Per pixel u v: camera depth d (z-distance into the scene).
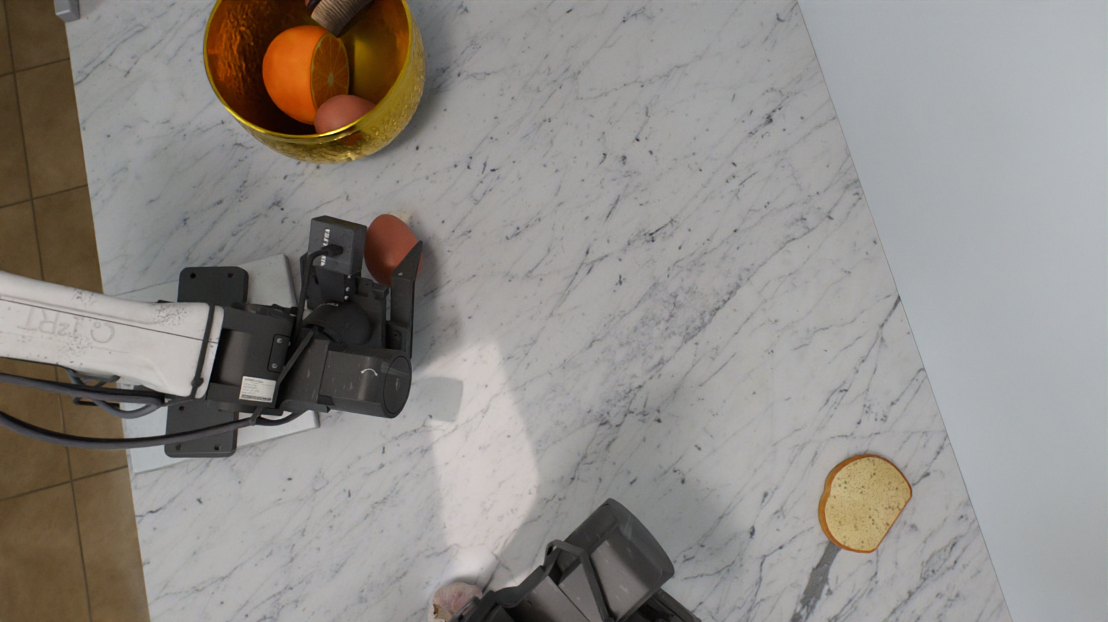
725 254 0.766
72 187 1.654
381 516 0.725
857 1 0.690
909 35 0.621
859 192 0.775
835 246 0.765
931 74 0.604
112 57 0.820
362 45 0.786
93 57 0.821
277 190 0.788
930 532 0.712
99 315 0.434
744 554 0.712
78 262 1.622
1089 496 0.543
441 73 0.809
